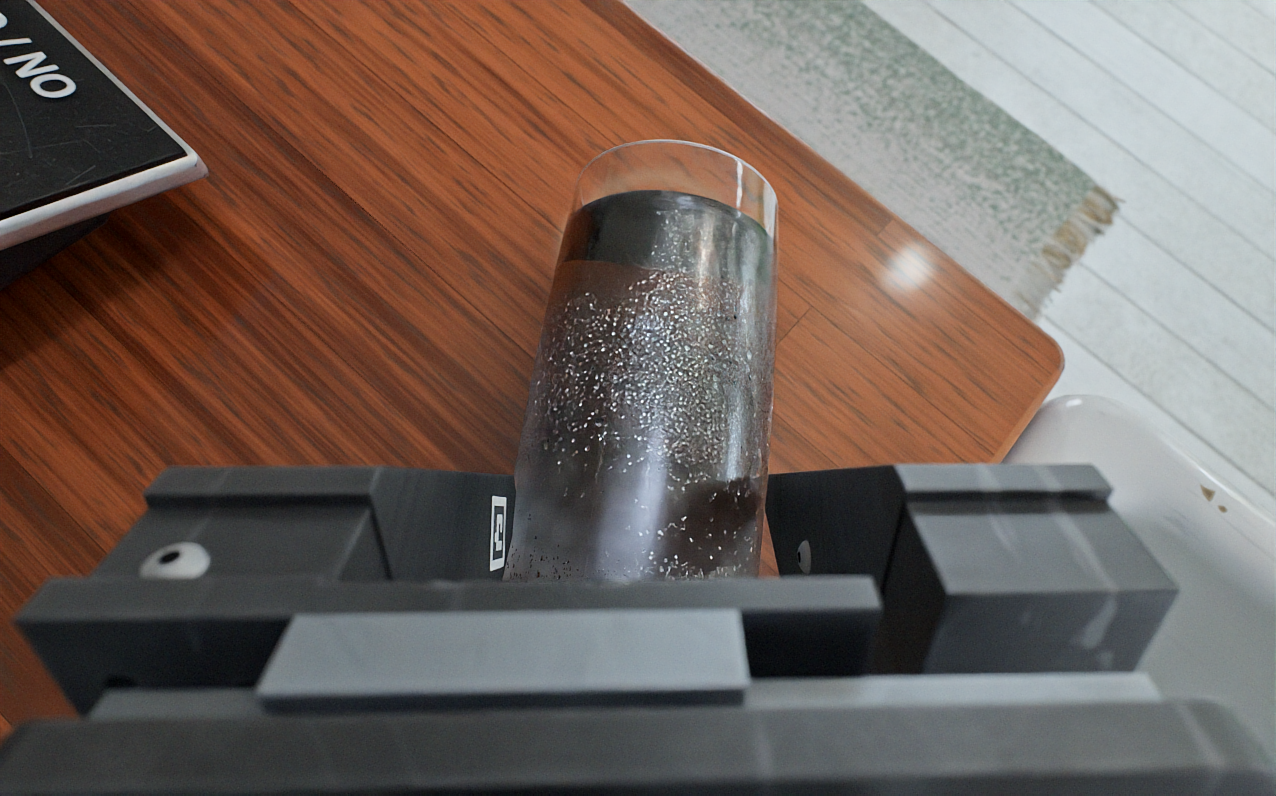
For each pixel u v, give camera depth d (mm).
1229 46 1661
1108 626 78
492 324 240
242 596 67
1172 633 304
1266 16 1713
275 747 55
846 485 110
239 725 56
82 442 211
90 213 194
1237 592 262
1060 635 78
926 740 57
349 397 226
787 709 59
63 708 189
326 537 79
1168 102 1577
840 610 68
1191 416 1324
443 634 64
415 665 61
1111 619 77
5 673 190
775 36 1482
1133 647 80
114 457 211
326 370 228
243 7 268
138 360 221
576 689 60
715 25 1469
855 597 69
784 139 281
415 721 57
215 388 221
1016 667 81
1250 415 1342
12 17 209
